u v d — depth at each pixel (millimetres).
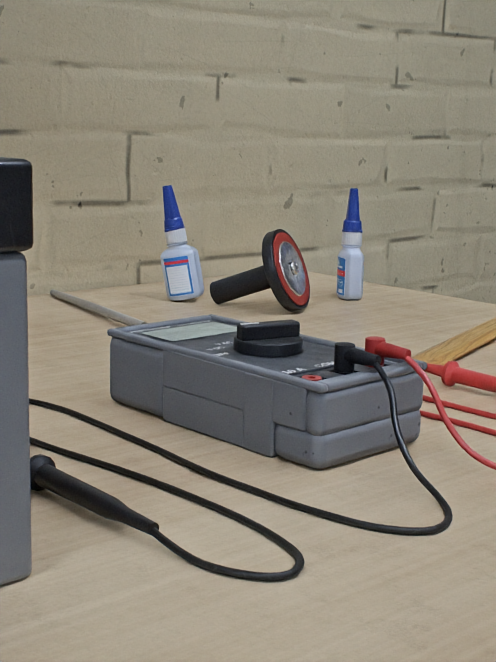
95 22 1085
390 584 435
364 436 586
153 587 427
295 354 637
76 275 1120
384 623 401
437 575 444
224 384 610
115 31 1102
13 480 417
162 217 1181
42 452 590
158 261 1187
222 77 1204
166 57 1149
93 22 1083
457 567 453
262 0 1223
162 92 1153
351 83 1339
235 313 1013
